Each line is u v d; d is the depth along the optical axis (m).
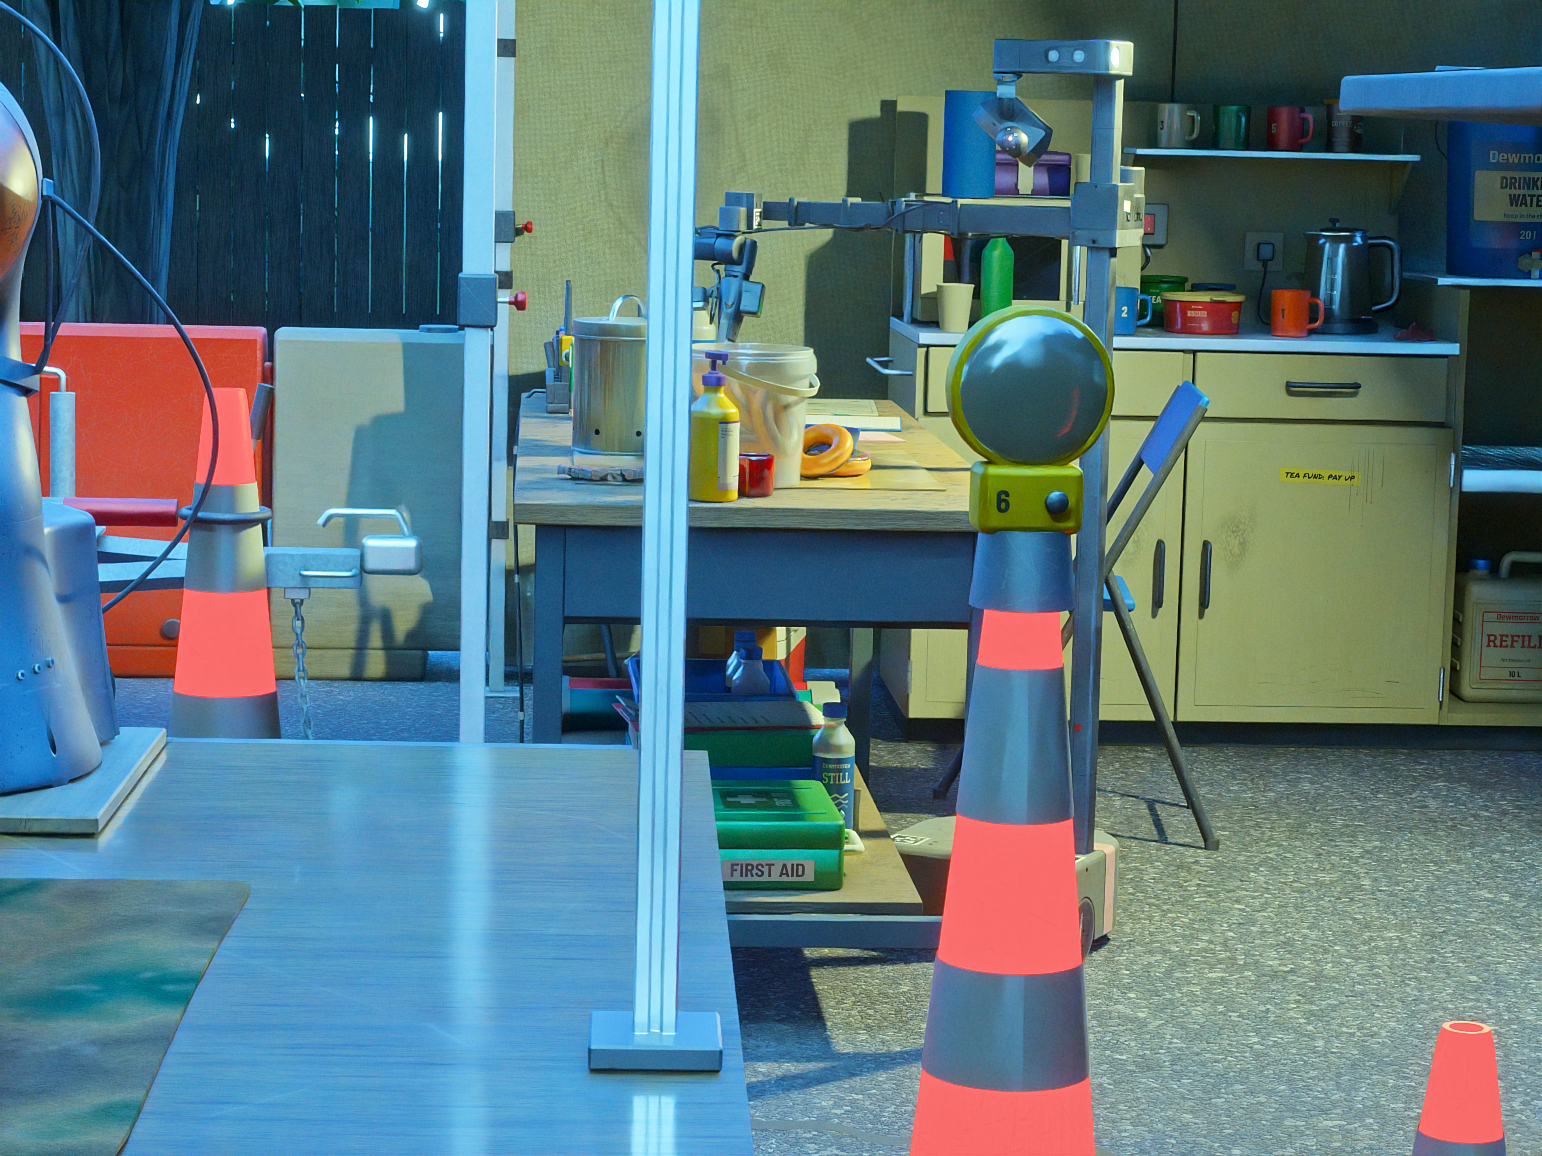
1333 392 6.859
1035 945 3.138
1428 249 7.467
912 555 4.580
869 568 4.578
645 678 1.481
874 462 5.121
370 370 7.576
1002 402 3.099
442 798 2.067
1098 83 5.045
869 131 7.346
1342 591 6.916
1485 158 7.086
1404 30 7.395
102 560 6.763
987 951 3.140
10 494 2.012
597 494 4.620
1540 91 2.787
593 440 5.139
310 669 7.538
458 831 1.973
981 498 3.112
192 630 4.512
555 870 1.878
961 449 6.822
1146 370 6.827
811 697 5.940
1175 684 7.184
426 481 7.599
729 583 4.568
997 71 5.034
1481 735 7.041
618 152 7.322
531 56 7.283
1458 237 7.166
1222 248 7.354
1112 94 5.038
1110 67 4.966
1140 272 6.956
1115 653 6.901
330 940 1.706
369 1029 1.543
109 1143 1.342
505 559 7.378
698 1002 1.605
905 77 7.338
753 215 5.309
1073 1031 3.164
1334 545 6.901
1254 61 7.389
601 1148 1.374
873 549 4.575
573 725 5.901
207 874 1.846
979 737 3.146
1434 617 6.938
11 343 2.073
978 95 6.894
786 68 7.322
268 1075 1.465
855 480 4.856
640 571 4.558
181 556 6.656
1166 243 7.307
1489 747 7.046
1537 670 7.108
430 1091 1.448
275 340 7.560
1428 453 6.889
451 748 2.230
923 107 7.268
